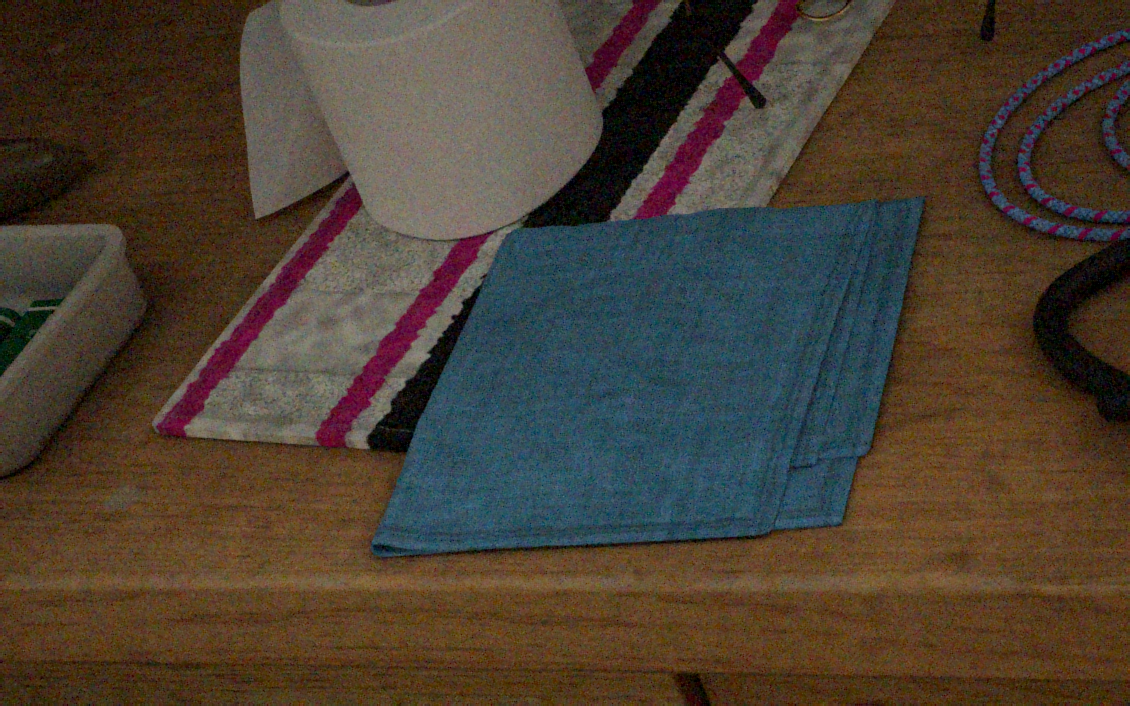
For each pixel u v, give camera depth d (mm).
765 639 793
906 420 814
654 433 839
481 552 831
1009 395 807
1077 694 815
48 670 991
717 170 949
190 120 1118
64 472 943
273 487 894
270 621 868
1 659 933
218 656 889
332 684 938
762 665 801
